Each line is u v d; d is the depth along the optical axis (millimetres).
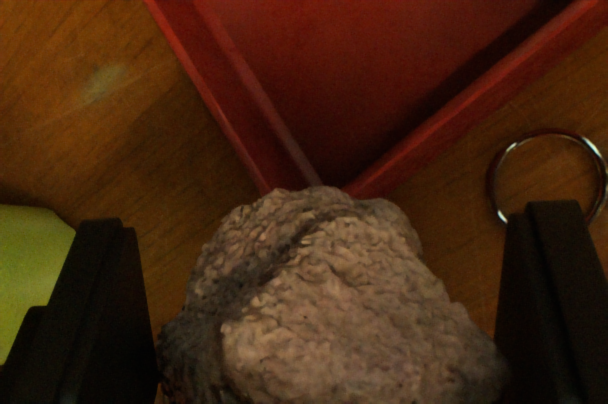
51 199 411
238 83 321
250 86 322
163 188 364
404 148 261
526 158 265
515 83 250
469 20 267
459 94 248
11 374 117
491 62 265
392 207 127
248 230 128
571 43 241
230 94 313
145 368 135
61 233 392
